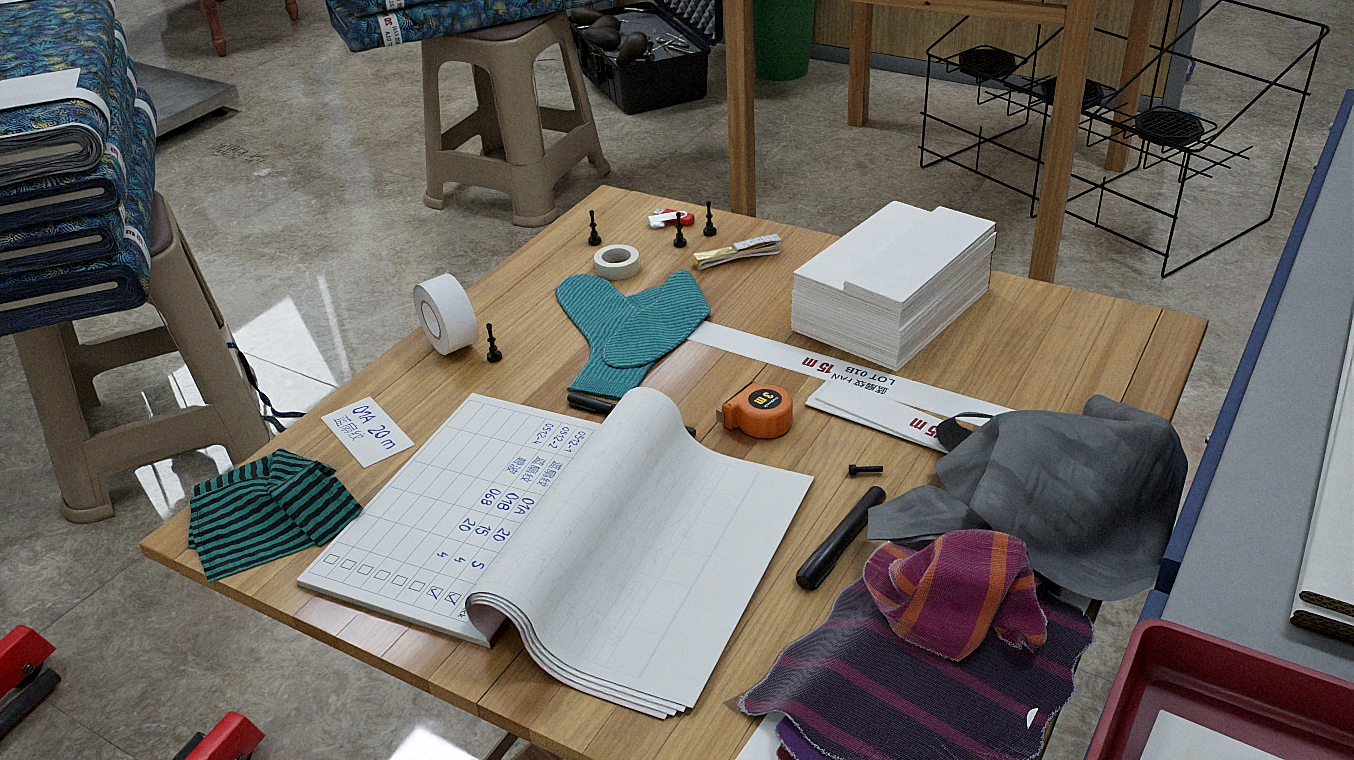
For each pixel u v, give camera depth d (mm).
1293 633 764
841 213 2867
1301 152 2994
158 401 2388
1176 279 2548
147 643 1860
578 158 2987
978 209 2846
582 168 3145
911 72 3529
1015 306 1303
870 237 1295
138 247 1796
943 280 1226
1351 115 1374
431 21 2640
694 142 3237
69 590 1965
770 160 3122
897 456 1109
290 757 1670
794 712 851
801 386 1206
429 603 979
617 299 1344
